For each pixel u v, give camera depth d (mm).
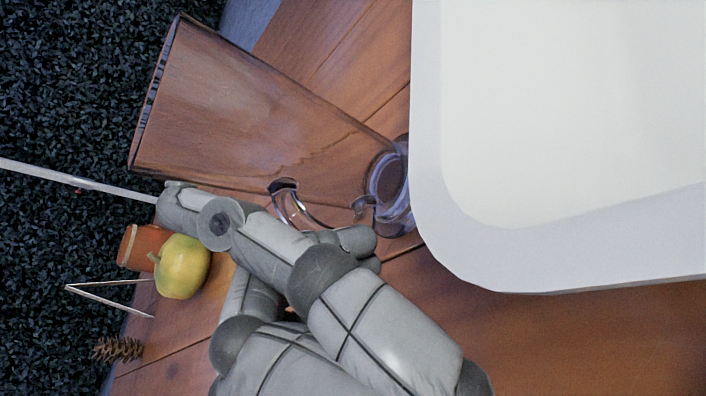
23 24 5526
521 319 174
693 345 127
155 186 6563
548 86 151
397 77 306
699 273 67
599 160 146
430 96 138
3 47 5203
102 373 6610
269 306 125
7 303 5771
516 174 131
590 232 83
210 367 470
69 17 5695
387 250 261
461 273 107
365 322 103
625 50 163
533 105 145
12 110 5408
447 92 134
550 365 159
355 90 357
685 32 148
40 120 5511
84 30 5634
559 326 160
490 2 156
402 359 98
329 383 98
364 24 377
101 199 6348
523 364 168
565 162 140
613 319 146
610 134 153
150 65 5911
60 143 5735
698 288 129
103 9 5670
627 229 77
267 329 111
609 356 144
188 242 556
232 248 124
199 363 506
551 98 149
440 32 143
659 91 150
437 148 128
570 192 130
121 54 5795
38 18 5620
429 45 146
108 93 5848
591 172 141
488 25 152
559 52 159
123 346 788
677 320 131
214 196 135
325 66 428
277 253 119
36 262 5792
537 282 89
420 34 153
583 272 82
